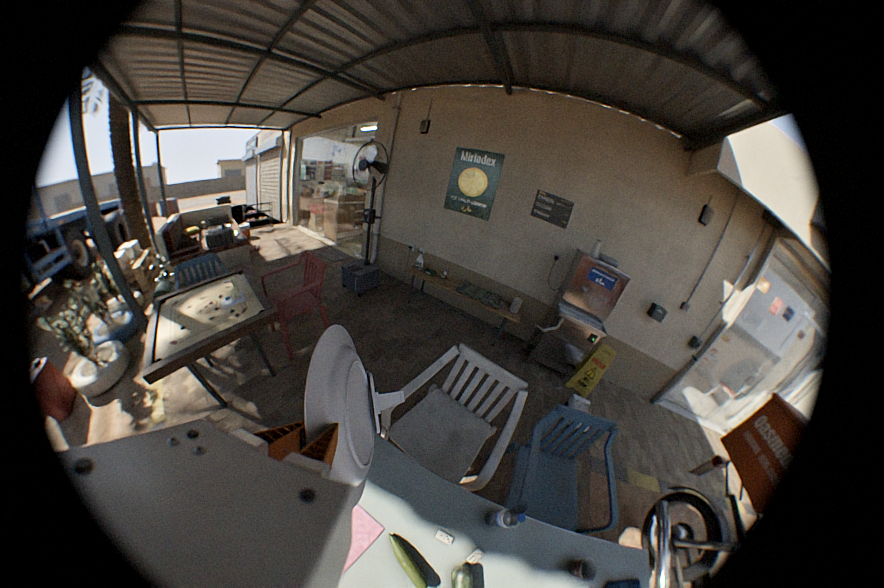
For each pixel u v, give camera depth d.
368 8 0.517
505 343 2.211
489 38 0.669
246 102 1.588
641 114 0.722
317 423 0.127
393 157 2.406
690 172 0.650
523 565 0.185
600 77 0.659
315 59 1.058
